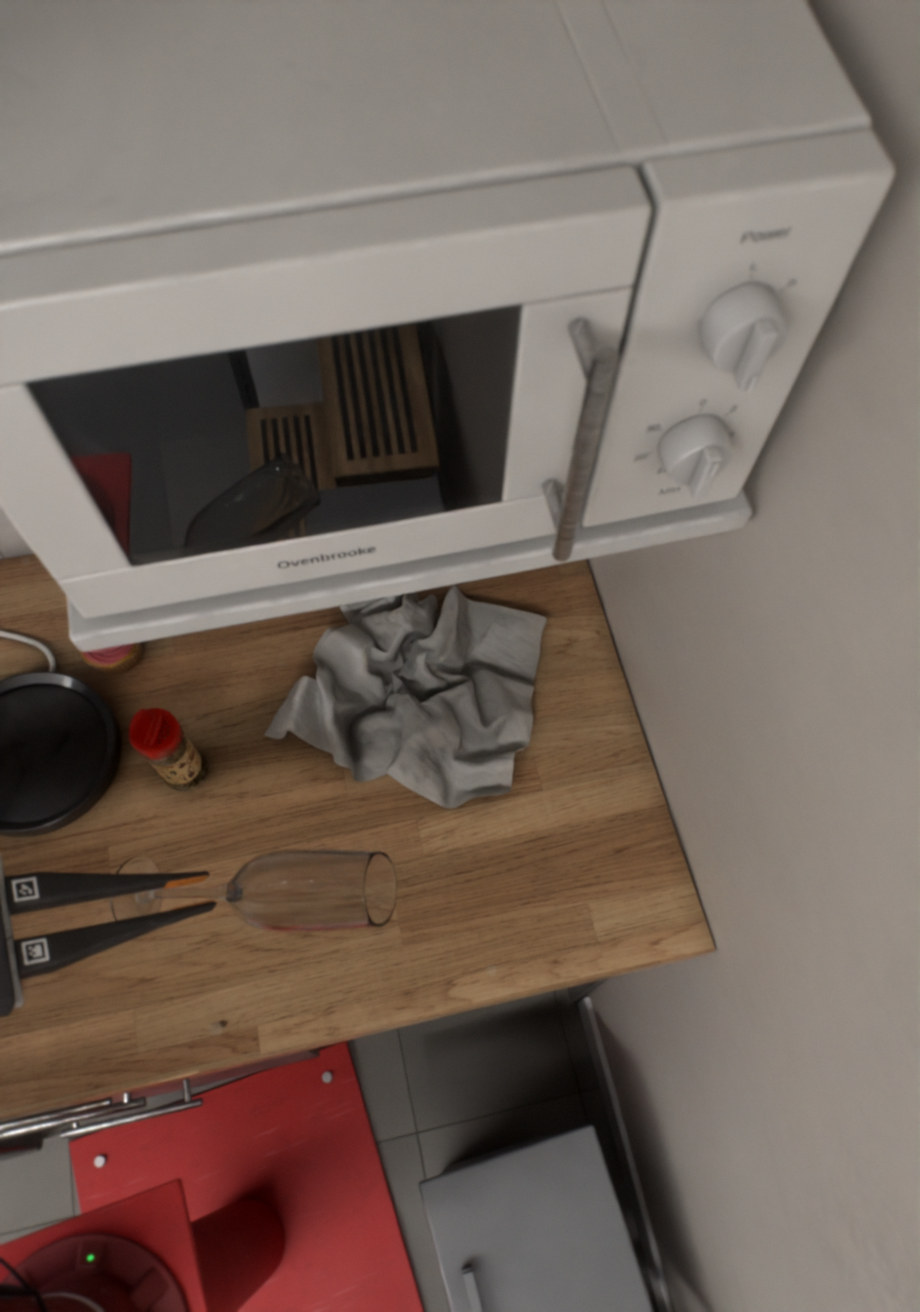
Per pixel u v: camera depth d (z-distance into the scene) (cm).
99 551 53.1
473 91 42.6
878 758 57.6
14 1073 88.8
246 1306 157.3
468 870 96.9
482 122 41.8
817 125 42.1
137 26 44.1
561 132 41.6
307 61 43.3
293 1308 157.2
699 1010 105.1
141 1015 91.0
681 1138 124.8
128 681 105.1
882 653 54.9
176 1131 167.9
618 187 40.5
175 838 98.0
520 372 47.4
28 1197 164.7
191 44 43.7
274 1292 158.1
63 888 66.6
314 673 105.8
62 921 94.5
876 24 45.1
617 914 95.3
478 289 42.0
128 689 104.7
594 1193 123.9
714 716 82.6
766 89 42.9
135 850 97.4
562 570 111.6
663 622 90.8
